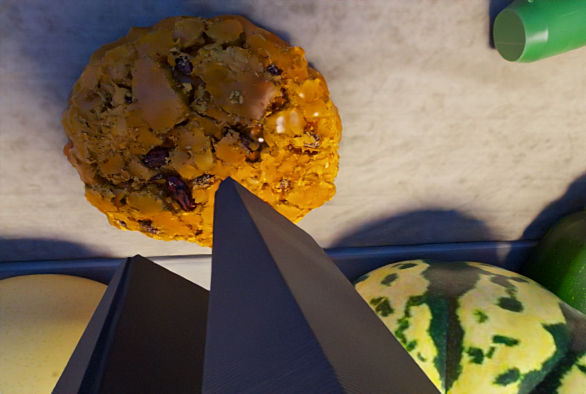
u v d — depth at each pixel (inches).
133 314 2.55
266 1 4.03
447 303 4.50
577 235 5.65
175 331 2.73
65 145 4.38
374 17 4.25
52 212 5.19
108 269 5.92
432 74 4.71
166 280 3.02
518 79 4.89
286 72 3.91
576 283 5.69
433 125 5.13
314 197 4.71
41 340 4.11
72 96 3.93
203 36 3.71
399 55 4.53
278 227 2.35
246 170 4.22
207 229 4.72
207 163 4.04
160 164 4.05
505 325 4.12
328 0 4.10
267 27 4.18
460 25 4.41
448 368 4.22
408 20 4.31
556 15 3.79
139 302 2.66
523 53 4.05
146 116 3.73
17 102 4.31
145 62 3.55
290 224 2.81
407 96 4.84
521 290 4.46
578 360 3.90
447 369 4.23
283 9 4.09
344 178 5.45
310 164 4.44
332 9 4.15
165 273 3.06
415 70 4.66
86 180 4.30
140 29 3.82
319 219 5.83
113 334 2.34
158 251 5.81
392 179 5.56
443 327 4.37
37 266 5.80
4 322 4.14
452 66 4.69
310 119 4.13
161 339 2.58
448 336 4.33
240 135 4.03
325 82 4.34
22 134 4.53
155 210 4.32
